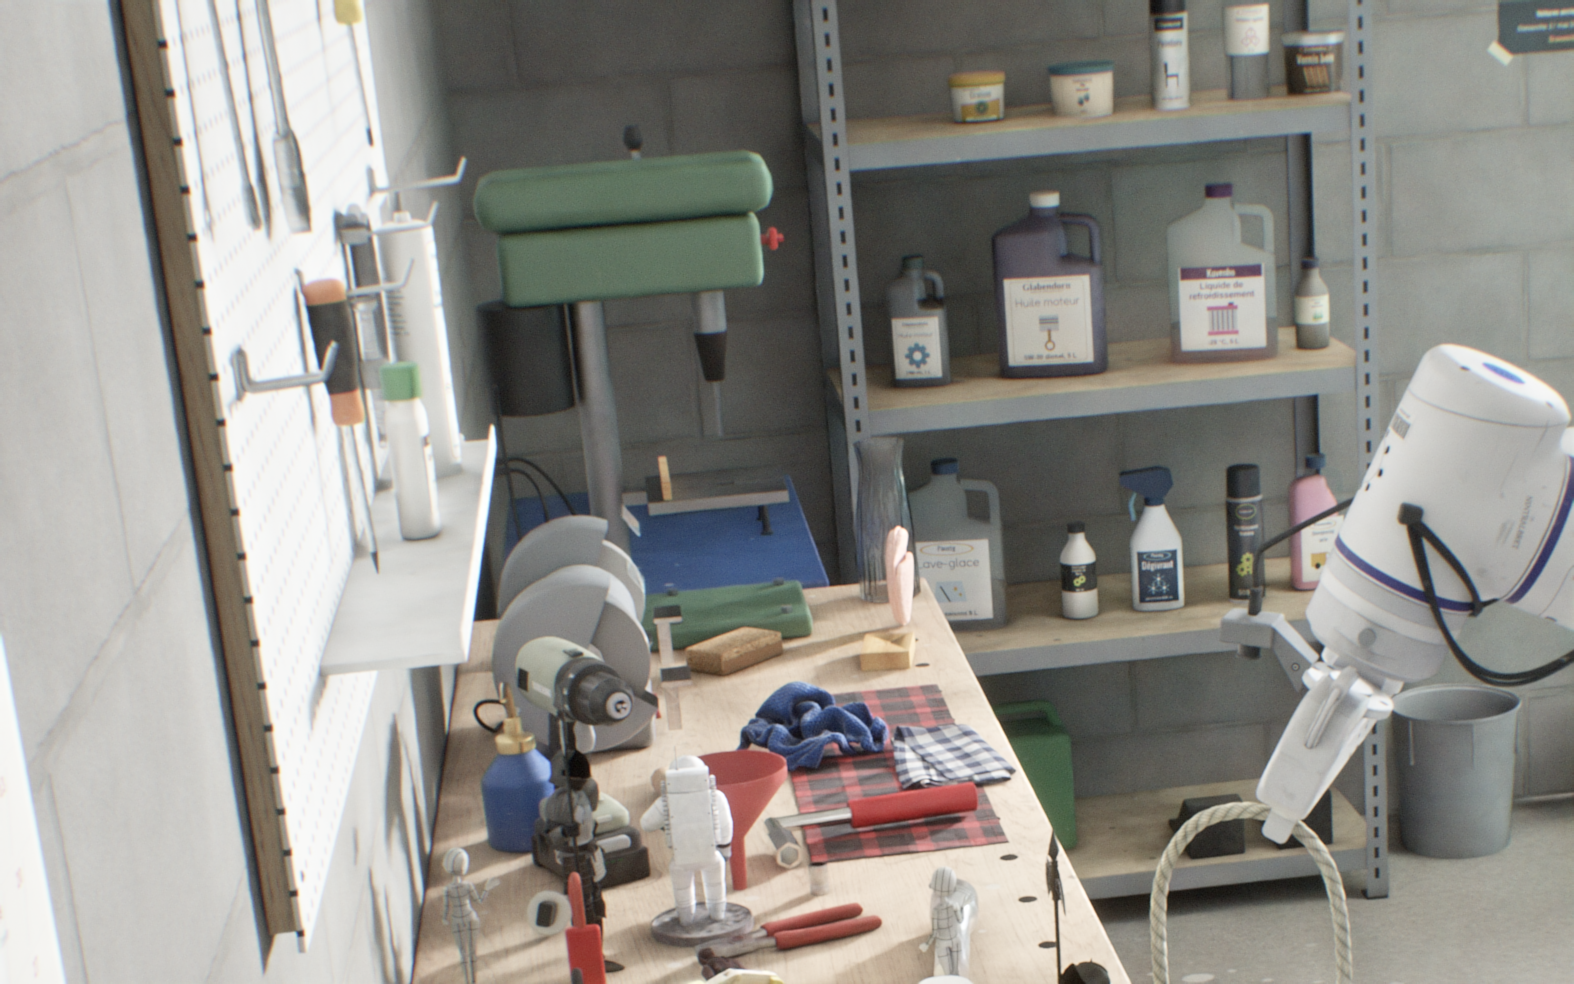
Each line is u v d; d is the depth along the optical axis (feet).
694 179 11.140
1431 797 17.008
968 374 16.100
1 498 3.659
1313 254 16.689
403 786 8.781
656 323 16.425
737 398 16.624
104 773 4.138
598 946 6.325
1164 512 16.193
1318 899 16.628
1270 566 17.155
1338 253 16.810
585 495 14.880
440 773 10.268
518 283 11.220
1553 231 16.936
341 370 6.631
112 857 4.131
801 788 9.781
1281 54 16.395
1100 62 15.469
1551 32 16.551
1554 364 17.199
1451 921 16.149
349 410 6.671
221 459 5.260
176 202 5.104
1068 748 16.529
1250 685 17.606
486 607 14.277
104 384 4.467
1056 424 16.920
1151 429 17.005
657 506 11.494
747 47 15.998
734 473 11.938
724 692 11.012
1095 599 16.281
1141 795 17.626
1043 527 17.112
